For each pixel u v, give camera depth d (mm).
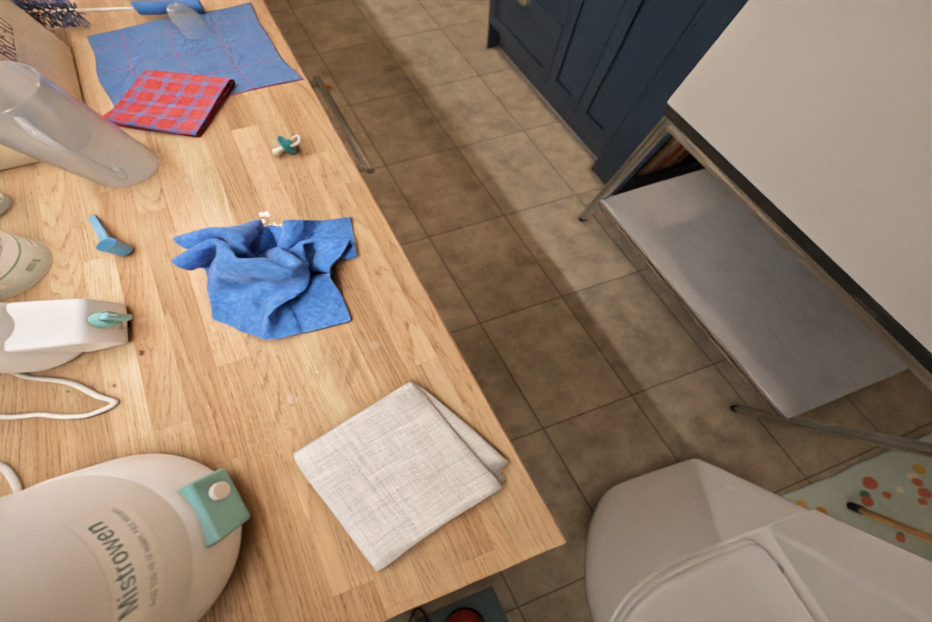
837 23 485
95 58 527
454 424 339
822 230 637
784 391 1004
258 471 328
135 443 336
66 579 187
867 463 1135
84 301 340
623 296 1342
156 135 476
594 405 1193
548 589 1005
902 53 447
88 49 536
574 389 1211
